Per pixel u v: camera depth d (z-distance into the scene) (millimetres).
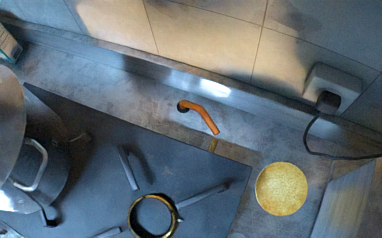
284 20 413
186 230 575
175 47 610
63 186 562
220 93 684
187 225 578
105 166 625
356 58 414
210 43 549
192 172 611
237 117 720
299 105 615
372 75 431
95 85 770
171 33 565
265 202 652
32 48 828
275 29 441
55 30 718
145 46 652
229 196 591
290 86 577
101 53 720
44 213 560
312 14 376
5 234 656
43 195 510
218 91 678
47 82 785
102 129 651
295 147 689
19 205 473
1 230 603
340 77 455
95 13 589
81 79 779
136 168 620
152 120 730
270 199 653
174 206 592
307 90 505
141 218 587
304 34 422
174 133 717
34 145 430
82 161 631
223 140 705
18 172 411
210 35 525
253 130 708
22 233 585
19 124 403
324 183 657
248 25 458
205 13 471
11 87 421
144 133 642
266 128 708
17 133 398
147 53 674
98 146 639
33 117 446
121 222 586
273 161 682
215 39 531
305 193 651
